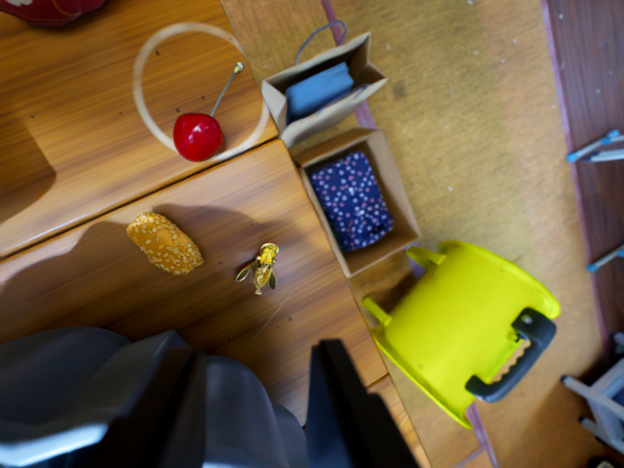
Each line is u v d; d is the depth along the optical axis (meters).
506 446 1.313
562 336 1.278
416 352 0.675
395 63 0.871
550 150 1.079
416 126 0.924
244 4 0.742
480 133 0.990
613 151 1.057
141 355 0.102
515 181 1.063
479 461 1.283
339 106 0.583
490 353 0.646
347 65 0.651
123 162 0.139
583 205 1.170
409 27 0.863
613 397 1.199
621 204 1.226
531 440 1.352
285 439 0.127
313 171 0.775
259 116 0.151
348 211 0.730
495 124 0.999
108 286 0.147
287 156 0.158
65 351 0.096
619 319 1.359
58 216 0.136
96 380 0.089
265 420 0.106
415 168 0.949
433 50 0.895
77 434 0.060
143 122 0.138
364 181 0.726
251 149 0.160
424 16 0.869
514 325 0.638
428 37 0.883
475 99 0.962
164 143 0.142
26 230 0.134
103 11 0.127
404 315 0.756
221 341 0.167
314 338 0.182
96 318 0.148
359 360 0.194
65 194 0.135
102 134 0.135
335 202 0.718
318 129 0.736
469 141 0.984
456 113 0.953
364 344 0.192
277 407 0.152
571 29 1.008
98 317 0.148
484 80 0.958
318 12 0.790
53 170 0.132
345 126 0.865
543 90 1.024
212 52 0.140
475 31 0.919
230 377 0.119
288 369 0.181
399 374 1.082
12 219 0.131
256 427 0.097
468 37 0.917
